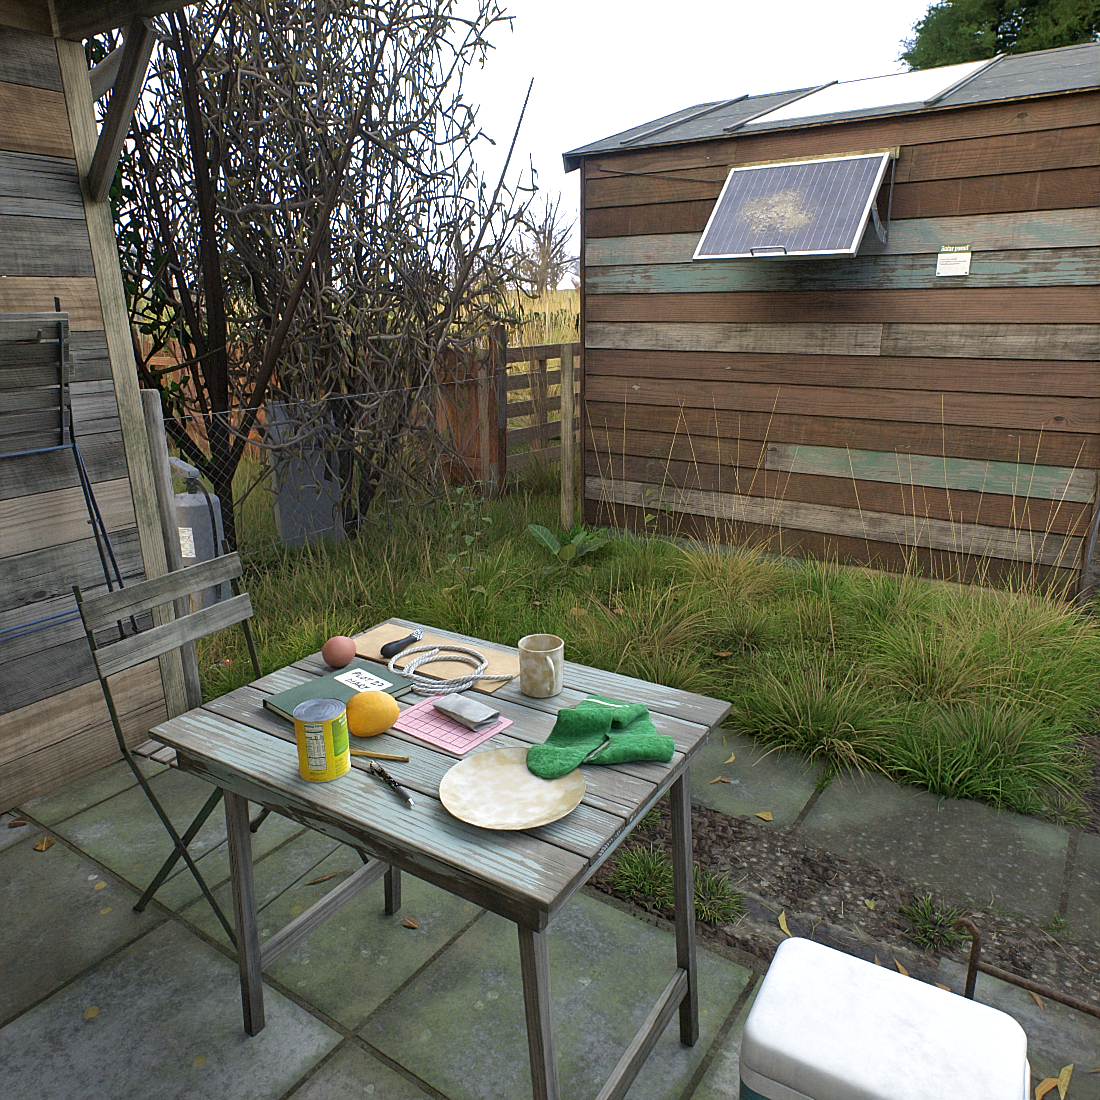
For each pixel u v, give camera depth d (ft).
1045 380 10.992
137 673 8.589
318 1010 5.663
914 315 11.671
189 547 11.346
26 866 7.140
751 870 6.952
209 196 11.874
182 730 4.621
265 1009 5.670
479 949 6.147
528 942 3.622
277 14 12.460
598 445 15.127
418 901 6.643
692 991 5.245
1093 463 10.914
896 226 11.543
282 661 10.465
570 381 14.784
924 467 12.093
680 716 4.691
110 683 8.370
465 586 12.348
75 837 7.507
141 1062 5.304
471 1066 5.227
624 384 14.532
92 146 7.471
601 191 13.886
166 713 8.930
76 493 7.813
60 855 7.271
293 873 6.989
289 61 11.770
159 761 5.883
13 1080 5.208
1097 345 10.589
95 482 7.941
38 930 6.419
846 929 6.303
